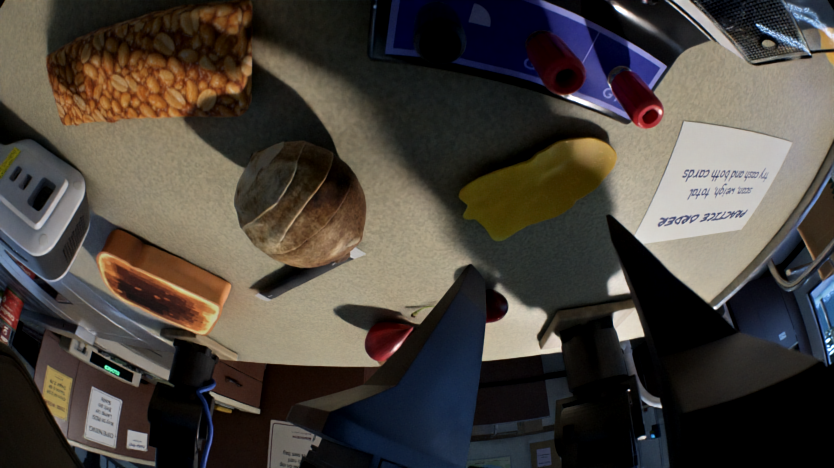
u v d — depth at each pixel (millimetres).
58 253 85
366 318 254
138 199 128
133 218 140
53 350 519
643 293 51
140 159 106
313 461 95
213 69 69
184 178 121
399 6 59
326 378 1480
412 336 99
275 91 93
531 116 105
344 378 1474
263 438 1291
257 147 113
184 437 234
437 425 88
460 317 103
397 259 184
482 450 3732
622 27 55
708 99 80
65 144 80
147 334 343
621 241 68
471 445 3797
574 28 59
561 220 155
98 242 156
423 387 87
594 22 56
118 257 139
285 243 97
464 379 99
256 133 107
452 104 103
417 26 51
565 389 4072
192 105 78
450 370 96
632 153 114
